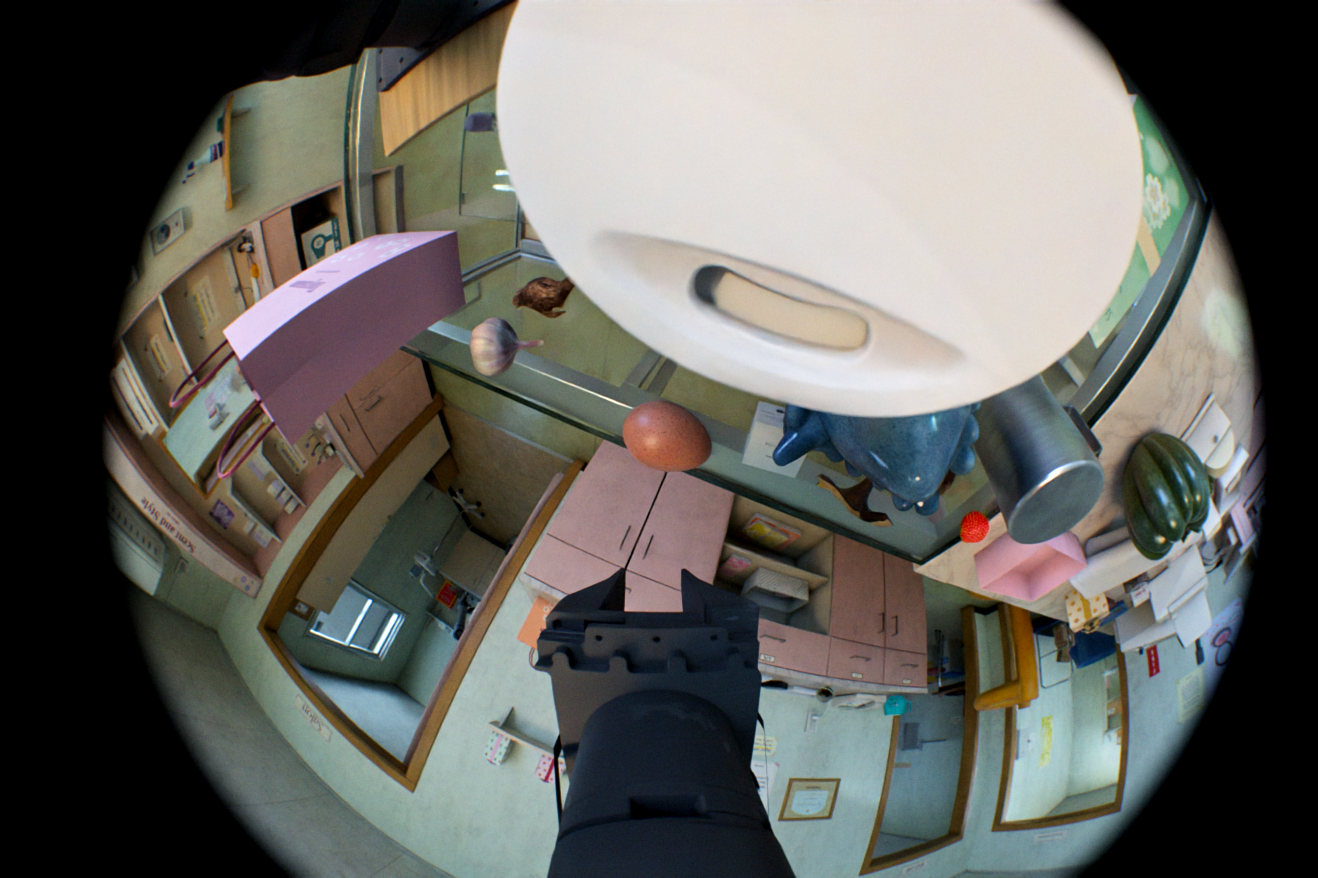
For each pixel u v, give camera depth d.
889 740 1.236
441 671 2.800
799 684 1.189
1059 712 1.239
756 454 0.275
